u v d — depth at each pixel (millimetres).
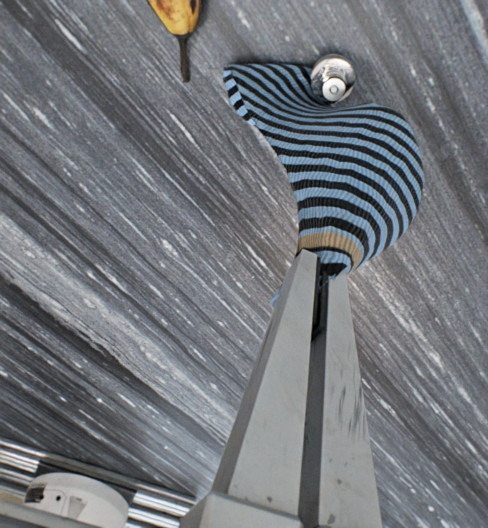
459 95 330
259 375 138
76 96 361
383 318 455
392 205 214
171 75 344
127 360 533
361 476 123
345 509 116
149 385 554
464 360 475
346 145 230
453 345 465
